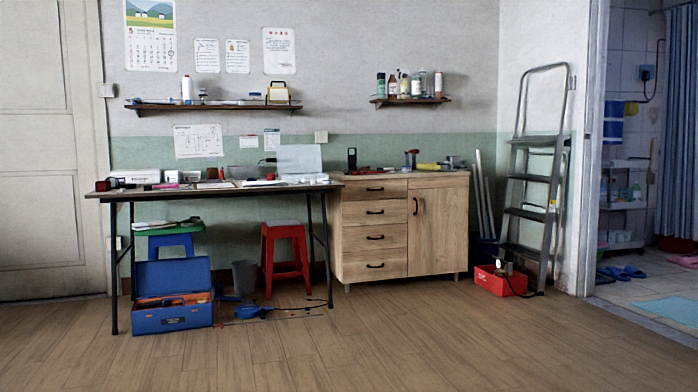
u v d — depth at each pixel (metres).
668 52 3.617
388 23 3.243
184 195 2.361
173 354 2.156
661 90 3.945
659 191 3.780
